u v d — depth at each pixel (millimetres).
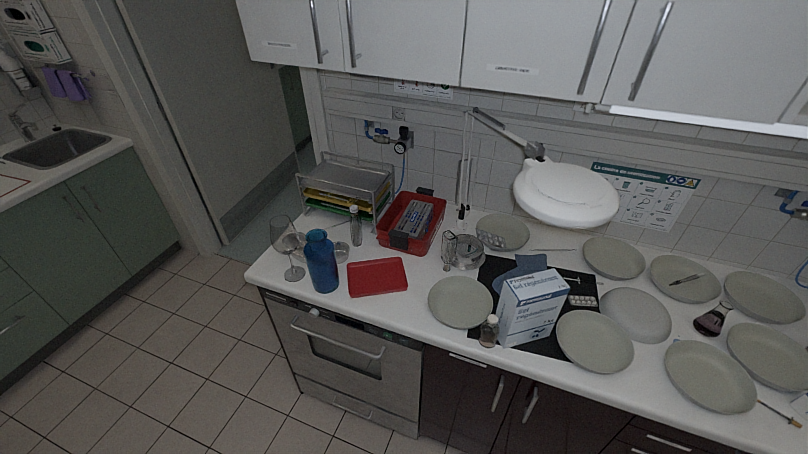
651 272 1145
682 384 909
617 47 698
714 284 1123
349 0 790
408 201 1442
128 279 2310
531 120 1123
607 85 743
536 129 1130
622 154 1081
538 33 732
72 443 1657
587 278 1176
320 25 890
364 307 1104
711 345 948
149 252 2335
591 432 1069
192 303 2251
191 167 2214
